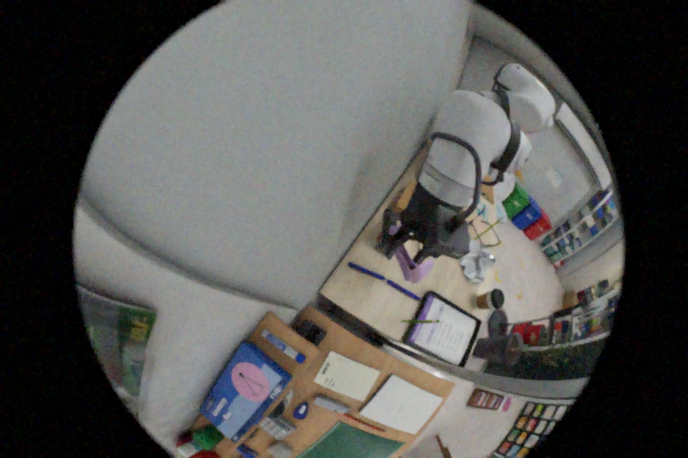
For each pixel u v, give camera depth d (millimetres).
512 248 1582
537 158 996
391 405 287
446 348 362
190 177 53
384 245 459
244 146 73
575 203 707
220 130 54
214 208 78
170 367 52
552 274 1396
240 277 133
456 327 389
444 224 144
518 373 522
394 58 111
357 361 359
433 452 517
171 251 59
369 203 429
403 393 303
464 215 116
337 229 315
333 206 240
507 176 1172
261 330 179
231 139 63
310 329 381
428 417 255
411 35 84
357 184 275
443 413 782
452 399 846
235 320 130
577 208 696
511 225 1772
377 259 490
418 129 467
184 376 68
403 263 301
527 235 1676
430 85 286
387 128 240
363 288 449
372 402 293
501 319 1131
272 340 170
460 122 103
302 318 405
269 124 78
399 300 436
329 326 399
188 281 67
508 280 1373
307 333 376
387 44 83
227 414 93
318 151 138
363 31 55
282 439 216
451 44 180
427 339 377
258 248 139
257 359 141
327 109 109
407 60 131
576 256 911
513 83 86
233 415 95
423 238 247
